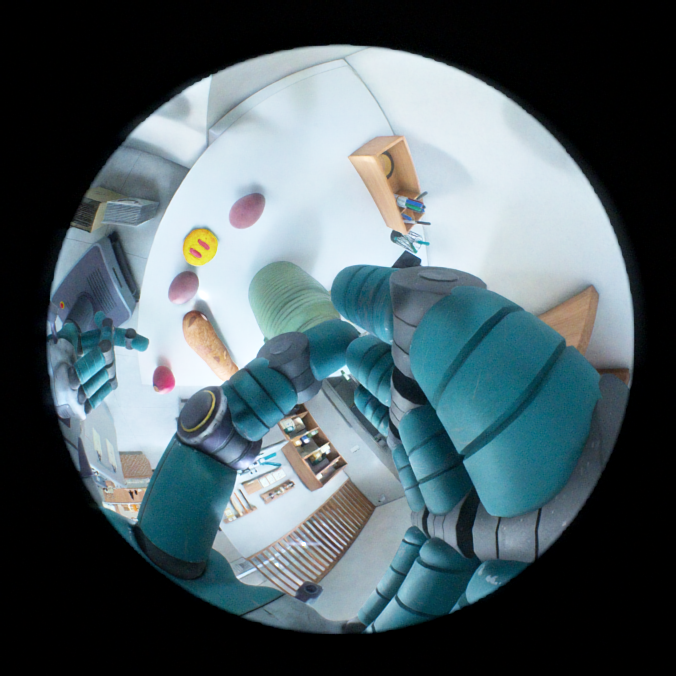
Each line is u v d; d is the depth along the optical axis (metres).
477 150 0.106
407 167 0.259
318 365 0.086
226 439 0.051
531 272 0.256
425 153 0.217
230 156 0.121
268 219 0.267
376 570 0.548
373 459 2.441
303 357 0.080
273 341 0.092
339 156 0.223
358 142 0.204
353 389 4.202
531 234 0.170
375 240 0.500
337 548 1.150
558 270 0.145
